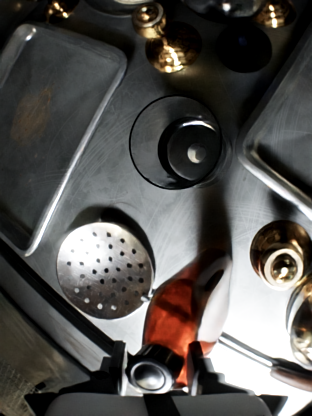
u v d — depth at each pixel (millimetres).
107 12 409
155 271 405
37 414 119
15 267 490
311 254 339
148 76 403
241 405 118
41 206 460
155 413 112
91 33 431
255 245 358
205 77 379
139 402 125
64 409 113
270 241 344
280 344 352
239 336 370
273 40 348
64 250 416
